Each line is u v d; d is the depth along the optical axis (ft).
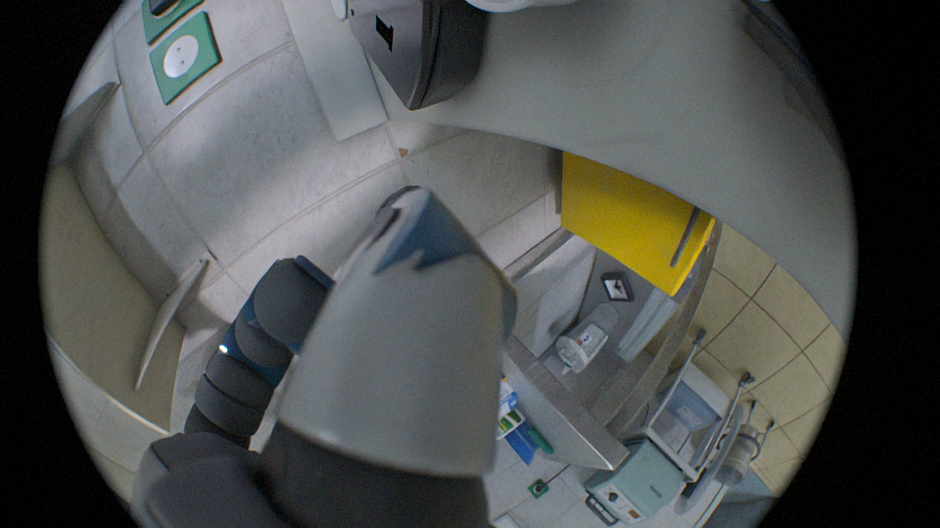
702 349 2.292
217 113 0.518
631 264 1.254
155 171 0.429
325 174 0.898
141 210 0.429
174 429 0.791
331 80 0.669
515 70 0.284
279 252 0.937
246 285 0.900
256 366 0.180
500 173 1.396
